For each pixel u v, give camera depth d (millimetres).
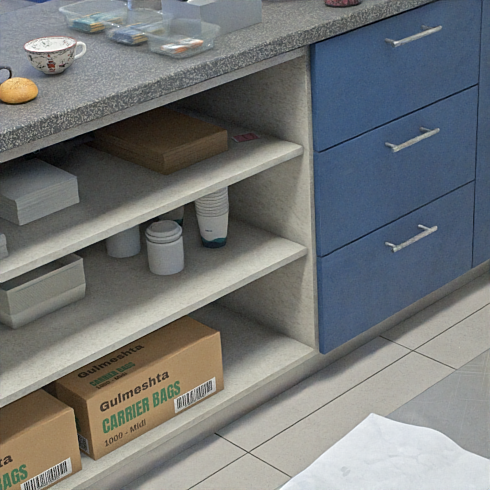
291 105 2685
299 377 3017
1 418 2464
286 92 2681
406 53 2804
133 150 2652
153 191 2522
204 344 2709
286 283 2931
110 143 2709
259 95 2752
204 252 2827
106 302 2635
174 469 2734
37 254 2284
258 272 2728
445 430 1304
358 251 2910
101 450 2585
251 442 2810
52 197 2440
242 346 2974
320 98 2640
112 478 2651
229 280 2695
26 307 2549
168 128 2702
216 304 3172
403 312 3254
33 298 2555
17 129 2094
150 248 2722
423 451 1256
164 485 2684
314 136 2683
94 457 2579
